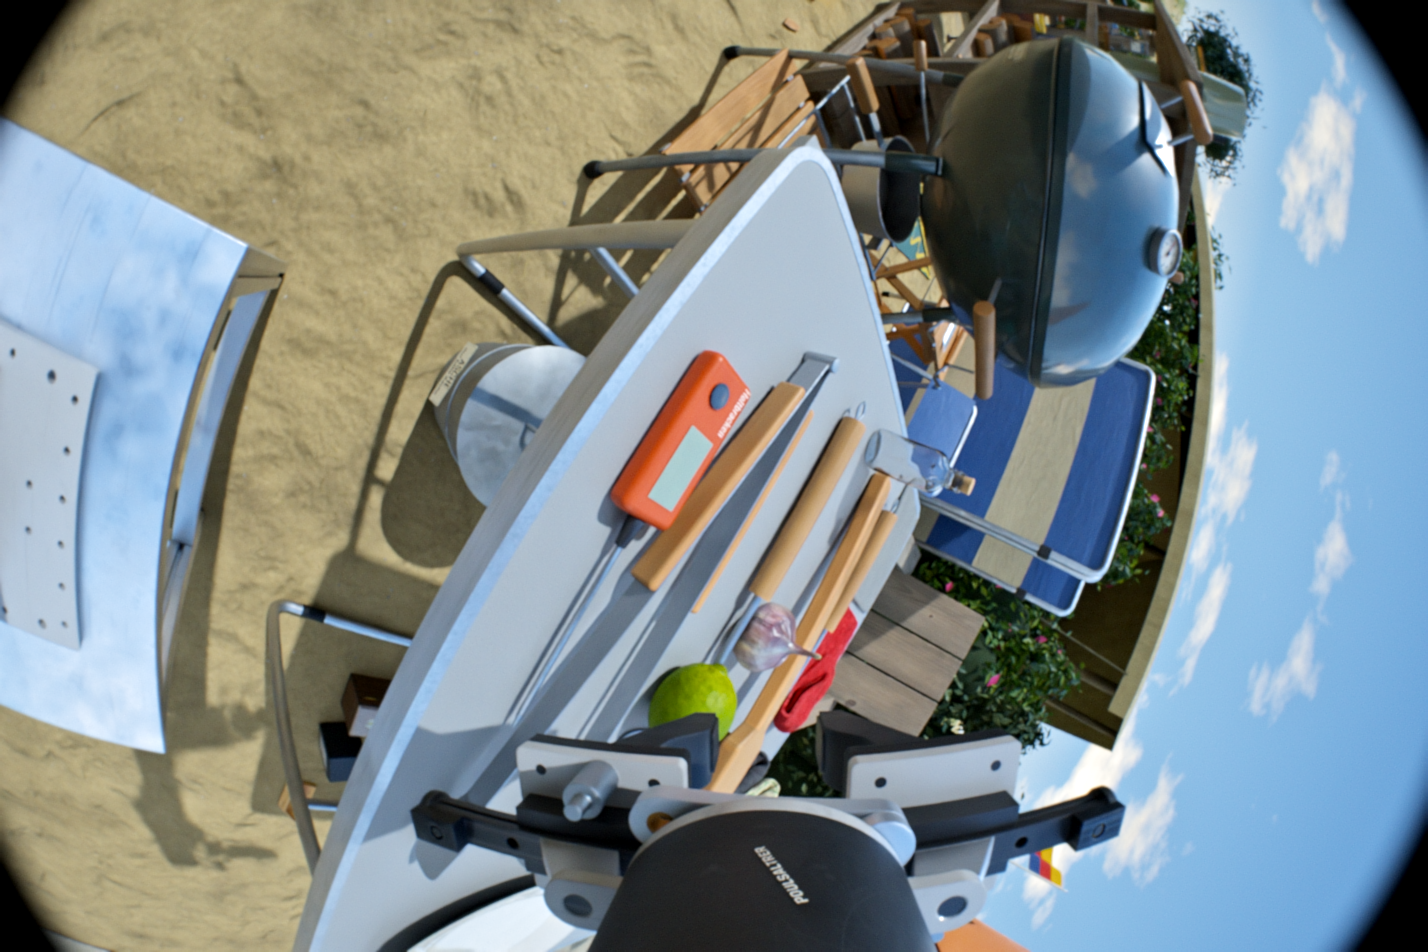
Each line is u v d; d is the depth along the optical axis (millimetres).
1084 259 365
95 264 88
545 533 191
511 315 777
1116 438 1086
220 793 517
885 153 503
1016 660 1840
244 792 569
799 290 254
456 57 487
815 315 275
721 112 690
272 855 626
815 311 273
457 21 449
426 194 577
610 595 236
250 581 553
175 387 166
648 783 93
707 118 677
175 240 133
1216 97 341
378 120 463
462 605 173
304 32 293
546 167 697
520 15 509
